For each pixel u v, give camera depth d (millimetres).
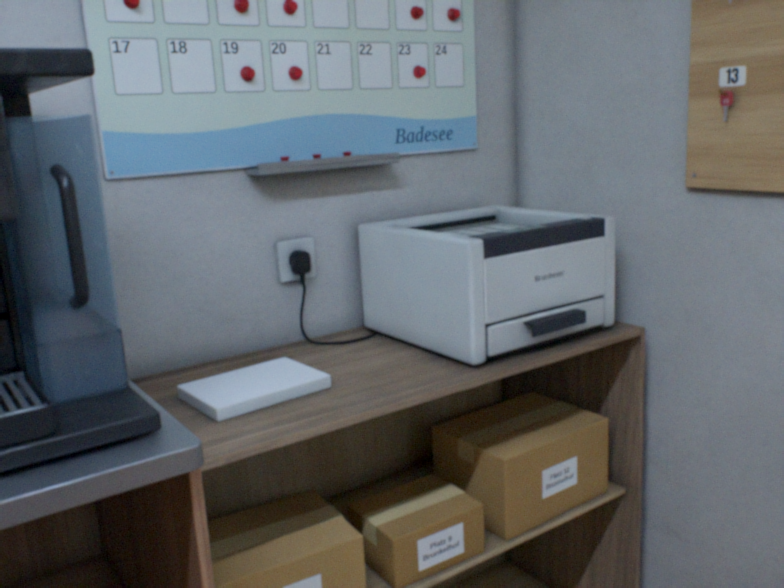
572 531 1809
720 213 1438
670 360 1588
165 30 1323
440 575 1368
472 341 1332
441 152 1720
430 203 1724
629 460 1627
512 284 1363
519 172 1857
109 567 1351
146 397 994
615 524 1691
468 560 1410
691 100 1428
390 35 1586
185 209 1401
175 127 1359
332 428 1144
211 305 1459
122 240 1344
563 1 1658
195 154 1387
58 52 816
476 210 1711
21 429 783
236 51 1401
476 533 1412
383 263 1519
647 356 1635
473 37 1711
